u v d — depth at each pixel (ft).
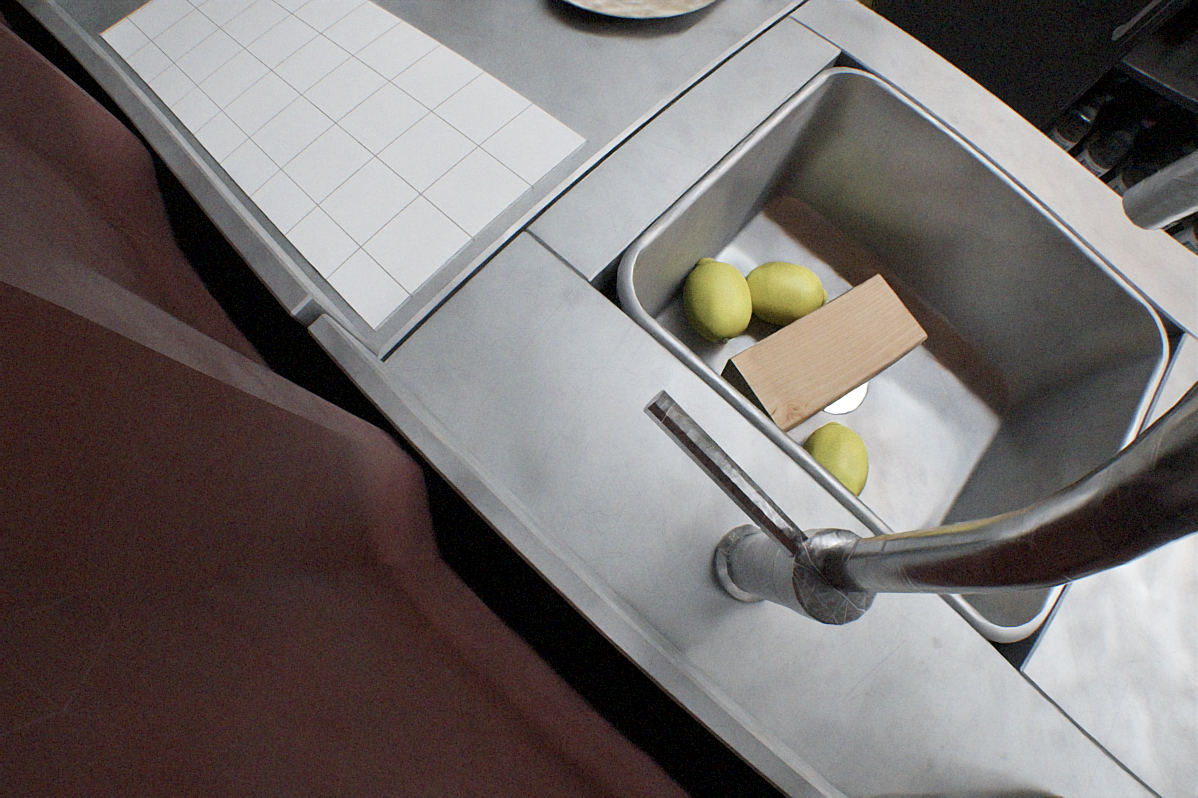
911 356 1.919
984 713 0.986
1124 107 4.043
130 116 1.000
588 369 1.182
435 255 1.243
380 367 0.965
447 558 1.048
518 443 1.140
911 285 1.966
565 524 1.098
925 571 0.464
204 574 0.361
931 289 1.897
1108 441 1.198
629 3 1.443
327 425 0.553
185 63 1.454
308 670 0.384
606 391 1.169
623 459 1.132
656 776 0.843
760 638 1.039
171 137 0.978
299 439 0.485
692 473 1.125
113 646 0.240
